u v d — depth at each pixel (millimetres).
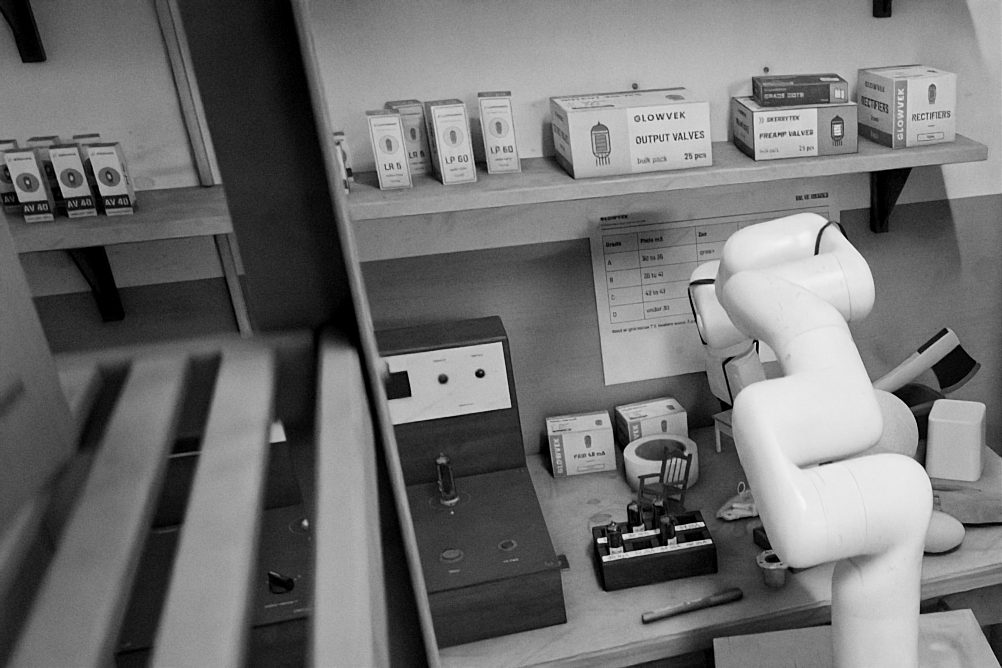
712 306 1660
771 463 1142
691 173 1646
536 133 1738
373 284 1748
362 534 275
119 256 1612
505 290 1822
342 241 363
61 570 260
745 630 1524
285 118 372
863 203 1974
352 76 1619
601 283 1869
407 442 1645
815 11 1807
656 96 1676
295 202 384
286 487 1611
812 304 1247
